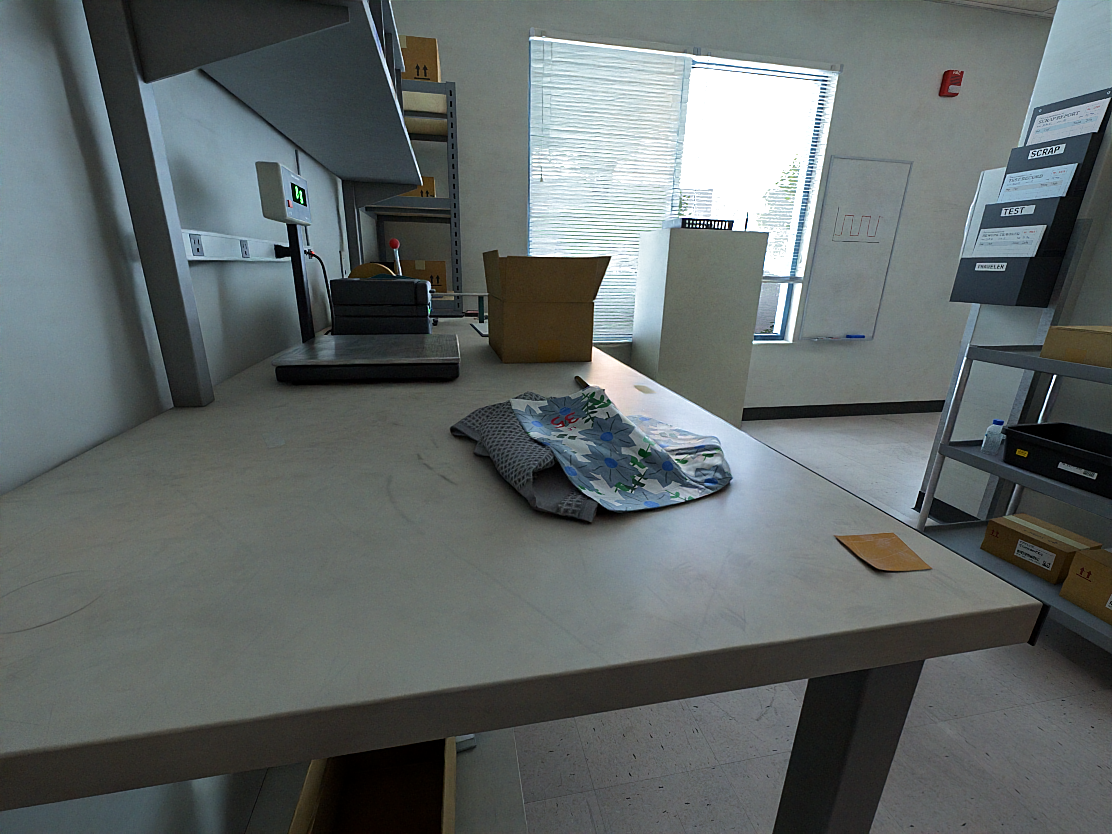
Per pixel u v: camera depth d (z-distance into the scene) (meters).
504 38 2.661
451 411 0.688
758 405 3.700
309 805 0.679
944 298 3.738
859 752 0.369
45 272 0.496
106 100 0.563
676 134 2.990
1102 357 1.367
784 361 3.628
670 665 0.261
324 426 0.614
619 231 3.091
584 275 0.998
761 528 0.392
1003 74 3.286
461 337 1.391
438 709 0.239
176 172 0.747
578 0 2.675
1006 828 1.006
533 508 0.417
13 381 0.455
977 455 1.686
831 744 0.381
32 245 0.482
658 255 2.846
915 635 0.294
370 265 1.564
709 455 0.504
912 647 0.297
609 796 1.051
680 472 0.477
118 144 0.577
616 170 2.971
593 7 2.699
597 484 0.441
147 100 0.581
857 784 0.382
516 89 2.746
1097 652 1.485
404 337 1.053
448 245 2.924
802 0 2.899
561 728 1.204
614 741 1.173
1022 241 1.778
